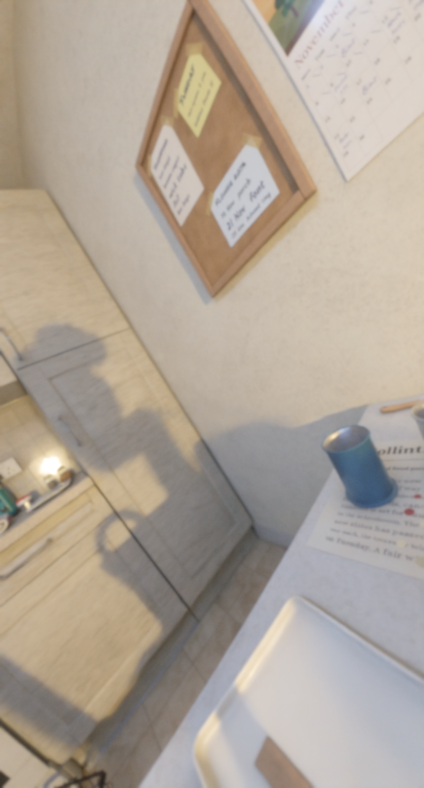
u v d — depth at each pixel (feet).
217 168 1.639
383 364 1.619
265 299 1.982
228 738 0.556
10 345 2.778
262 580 3.654
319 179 1.337
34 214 3.222
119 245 2.948
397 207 1.182
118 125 2.042
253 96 1.266
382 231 1.273
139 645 2.889
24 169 3.620
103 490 3.038
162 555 3.277
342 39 0.972
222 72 1.311
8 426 4.011
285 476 3.038
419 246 1.203
